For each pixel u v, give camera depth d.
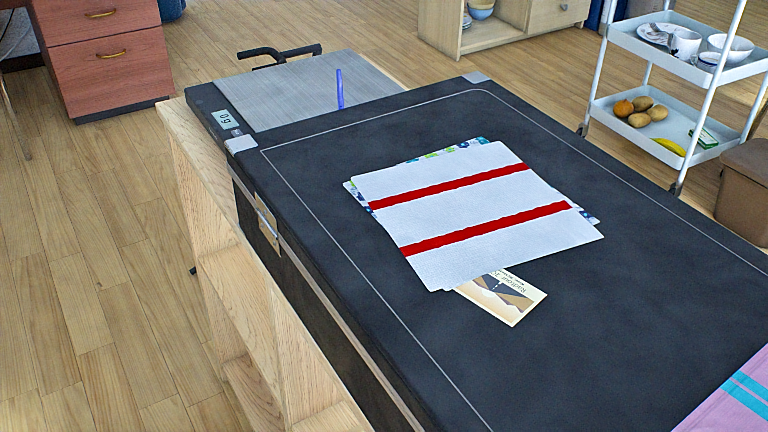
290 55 1.467
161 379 1.618
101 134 2.520
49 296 1.838
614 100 2.486
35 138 2.493
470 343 0.554
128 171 2.325
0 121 2.589
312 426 1.048
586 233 0.667
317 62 1.205
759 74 2.983
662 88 2.865
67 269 1.925
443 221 0.679
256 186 0.736
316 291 0.658
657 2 3.121
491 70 2.988
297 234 0.665
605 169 0.762
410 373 0.528
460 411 0.501
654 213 0.697
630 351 0.549
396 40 3.241
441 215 0.687
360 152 0.785
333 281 0.612
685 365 0.537
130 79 2.519
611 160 0.777
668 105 2.480
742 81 2.925
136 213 2.137
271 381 1.117
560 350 0.549
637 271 0.626
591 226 0.675
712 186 2.287
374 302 0.590
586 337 0.560
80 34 2.339
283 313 0.899
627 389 0.518
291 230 0.673
